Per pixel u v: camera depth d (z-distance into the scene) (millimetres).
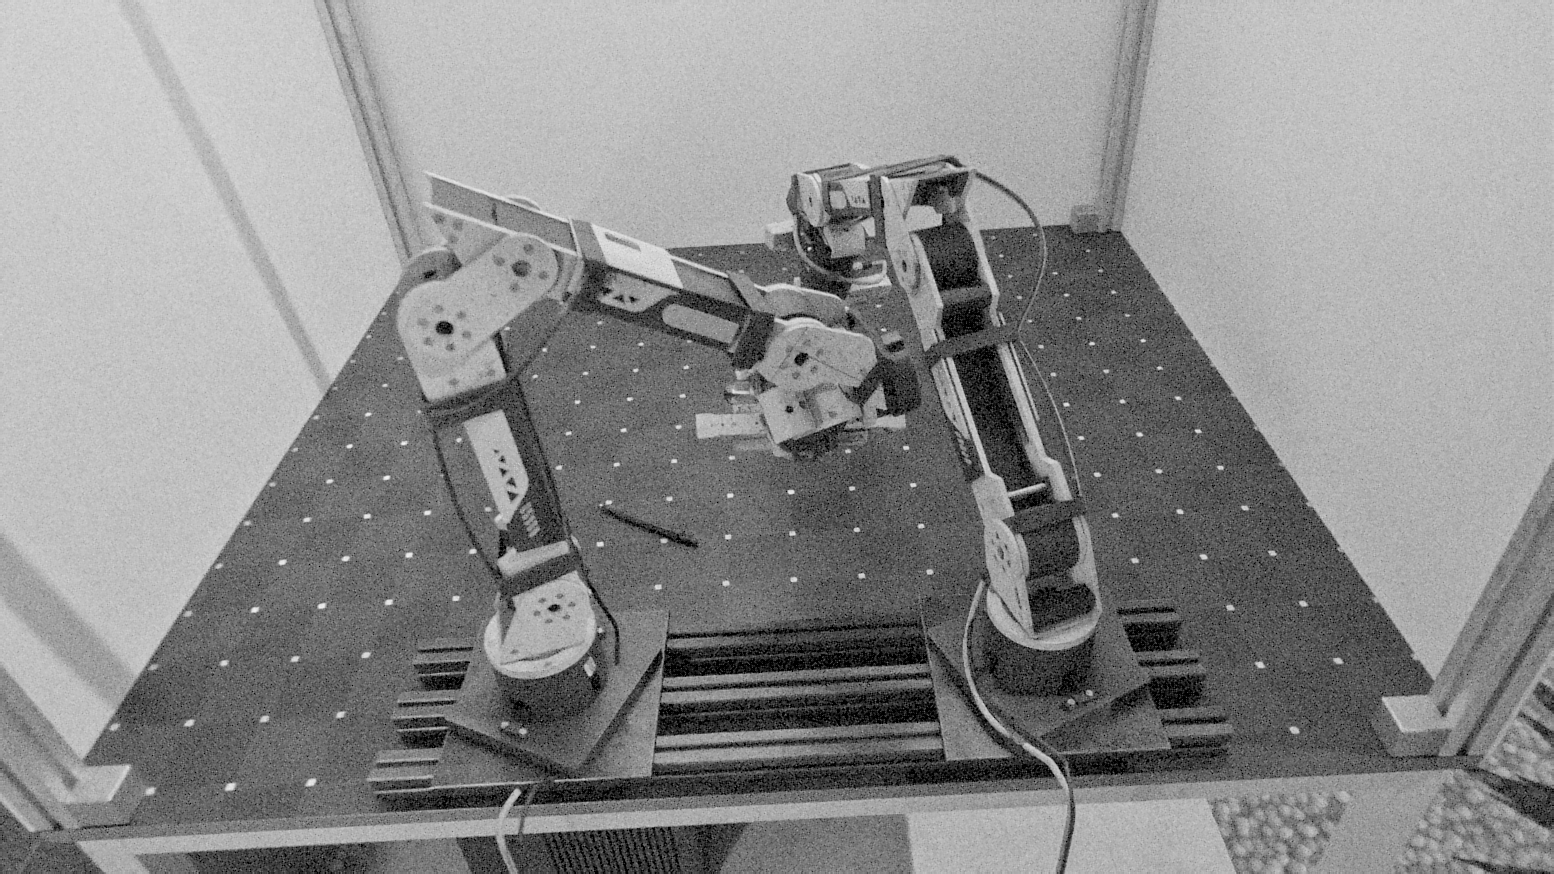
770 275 1584
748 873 1336
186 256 1072
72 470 889
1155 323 1397
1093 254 1582
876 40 1485
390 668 951
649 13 1453
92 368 921
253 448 1181
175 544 1027
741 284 702
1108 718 816
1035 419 815
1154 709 821
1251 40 1145
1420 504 877
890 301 1492
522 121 1547
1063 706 810
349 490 1184
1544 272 716
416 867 1370
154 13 1040
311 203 1356
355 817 825
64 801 807
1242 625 937
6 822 1006
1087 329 1394
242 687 942
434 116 1538
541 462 754
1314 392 1049
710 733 833
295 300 1298
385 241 1592
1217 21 1232
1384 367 920
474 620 997
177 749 887
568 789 831
